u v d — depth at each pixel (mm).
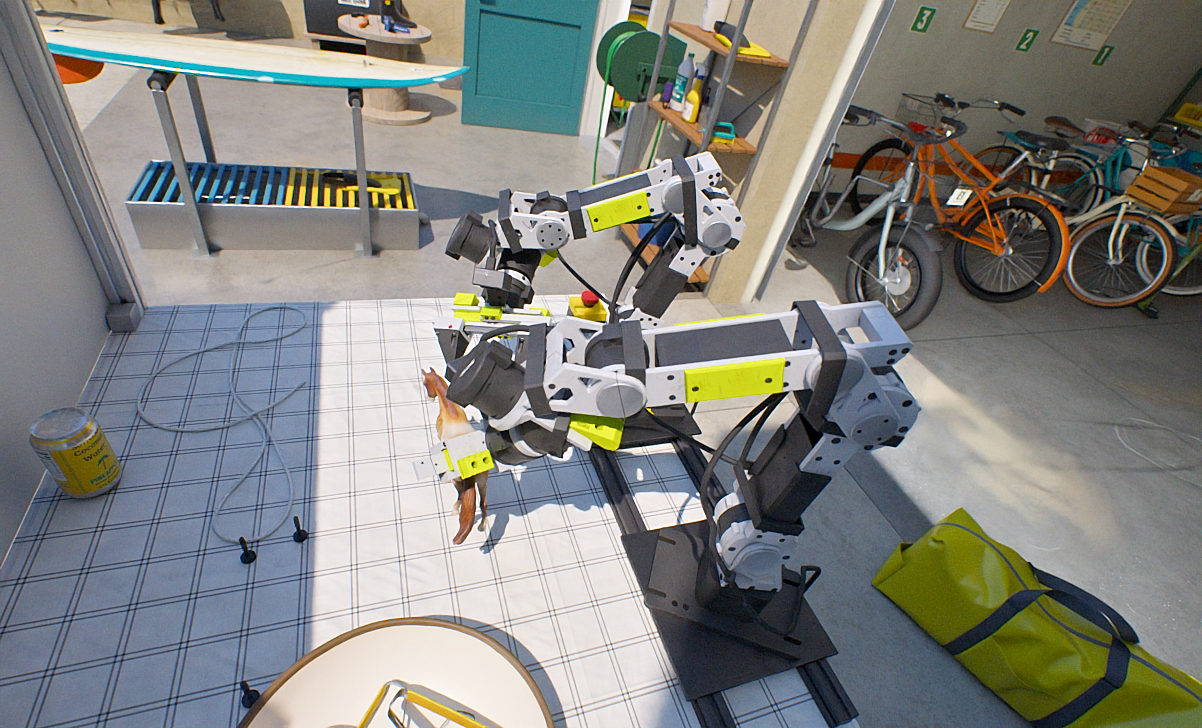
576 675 695
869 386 482
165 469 811
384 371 1044
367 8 5262
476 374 491
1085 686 1480
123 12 5232
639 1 6506
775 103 2526
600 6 4374
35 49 755
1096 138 4654
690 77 2845
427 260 2970
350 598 718
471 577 768
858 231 4416
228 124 3843
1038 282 3388
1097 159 4926
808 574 1896
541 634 726
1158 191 3572
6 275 723
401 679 640
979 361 3196
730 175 2922
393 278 2787
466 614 728
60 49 2118
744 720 690
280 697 568
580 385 481
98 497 761
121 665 619
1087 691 1479
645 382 486
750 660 711
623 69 3216
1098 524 2337
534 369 494
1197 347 3875
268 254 2755
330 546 766
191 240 2645
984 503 2312
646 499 924
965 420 2734
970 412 2792
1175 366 3590
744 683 691
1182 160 4400
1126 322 3987
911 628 1808
